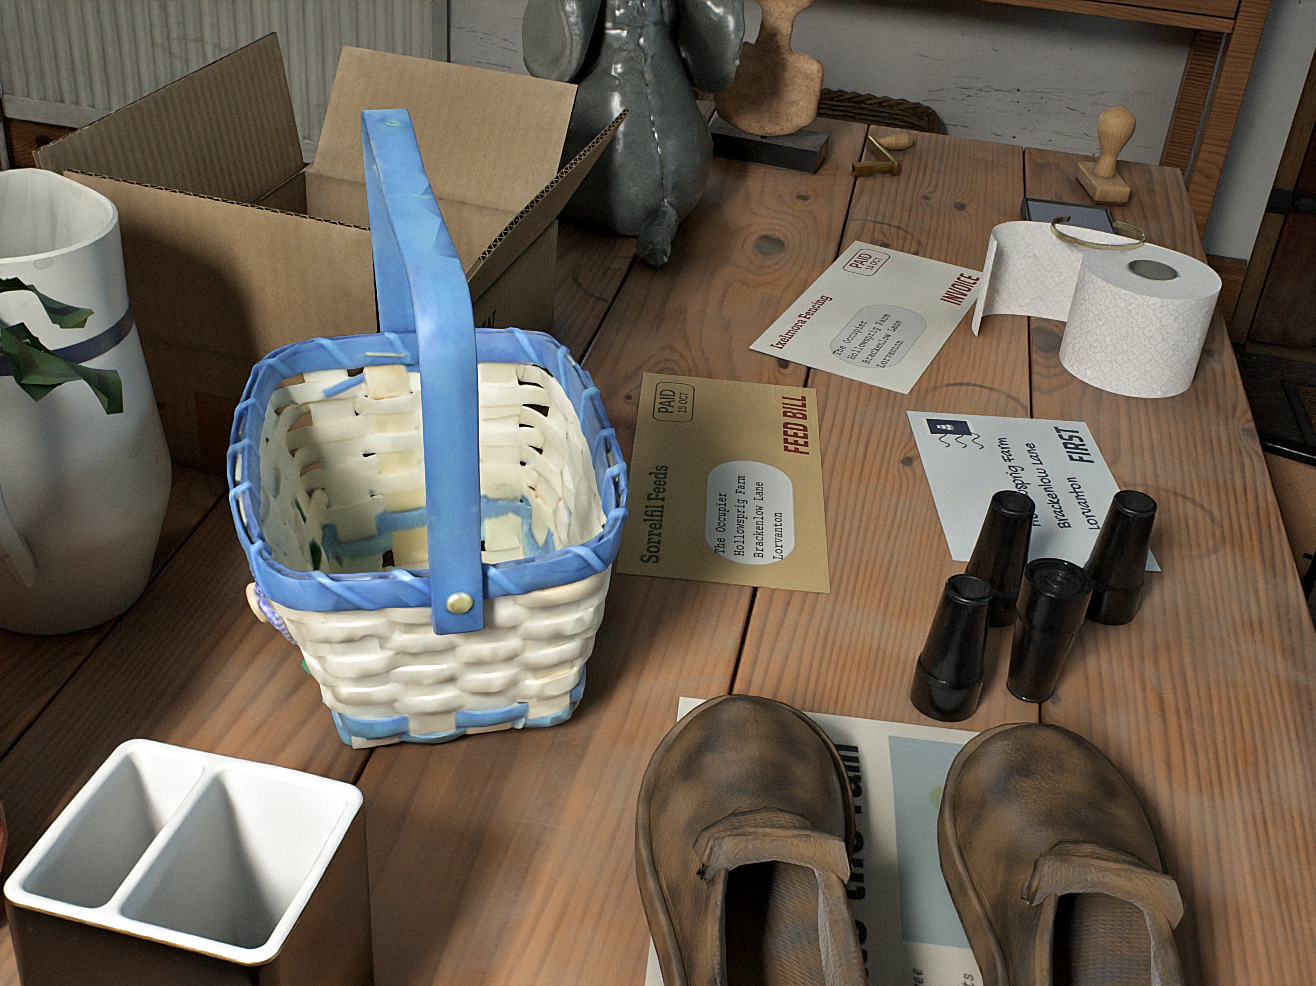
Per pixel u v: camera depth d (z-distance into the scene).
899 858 0.607
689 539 0.800
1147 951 0.549
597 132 1.084
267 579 0.573
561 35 1.081
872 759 0.659
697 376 0.960
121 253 0.640
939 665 0.682
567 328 1.002
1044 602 0.675
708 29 1.091
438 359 0.502
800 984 0.521
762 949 0.537
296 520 0.682
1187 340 0.969
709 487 0.845
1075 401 0.974
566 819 0.622
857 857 0.605
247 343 0.767
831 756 0.624
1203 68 2.511
